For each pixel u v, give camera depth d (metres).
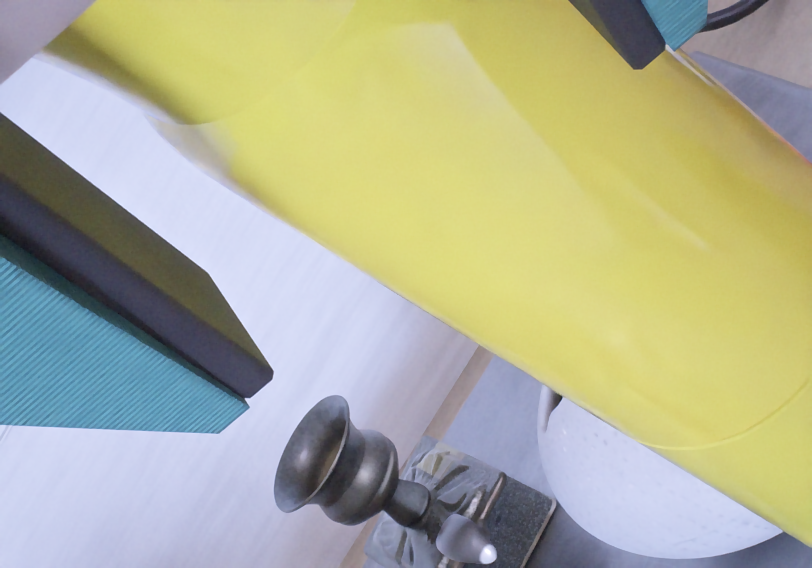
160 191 0.639
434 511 0.518
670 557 0.417
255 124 0.089
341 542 0.697
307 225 0.098
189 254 0.648
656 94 0.102
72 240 0.073
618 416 0.118
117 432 0.658
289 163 0.091
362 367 0.680
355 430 0.510
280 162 0.091
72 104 0.621
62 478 0.656
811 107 0.502
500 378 0.575
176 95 0.088
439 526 0.515
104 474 0.661
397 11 0.088
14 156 0.073
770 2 0.630
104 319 0.076
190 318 0.081
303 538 0.692
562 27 0.096
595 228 0.101
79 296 0.075
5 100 0.614
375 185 0.093
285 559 0.692
